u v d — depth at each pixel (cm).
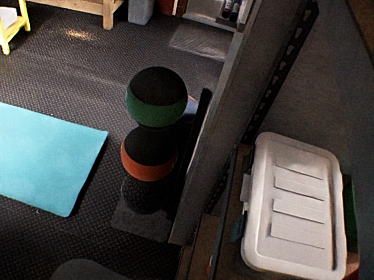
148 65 228.2
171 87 83.8
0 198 142.0
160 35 256.8
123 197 133.3
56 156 164.0
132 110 86.5
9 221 136.1
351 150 19.7
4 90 186.2
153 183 131.1
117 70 218.3
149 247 145.0
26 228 136.3
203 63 242.8
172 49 246.8
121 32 249.6
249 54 57.7
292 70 58.1
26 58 209.2
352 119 20.7
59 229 140.3
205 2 276.7
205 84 226.9
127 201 131.6
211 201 105.2
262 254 43.8
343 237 47.7
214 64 244.9
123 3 269.7
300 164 56.0
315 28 49.9
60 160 163.1
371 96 18.7
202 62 243.3
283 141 58.5
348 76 23.0
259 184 51.2
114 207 154.2
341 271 43.7
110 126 185.6
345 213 60.9
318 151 58.9
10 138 164.4
